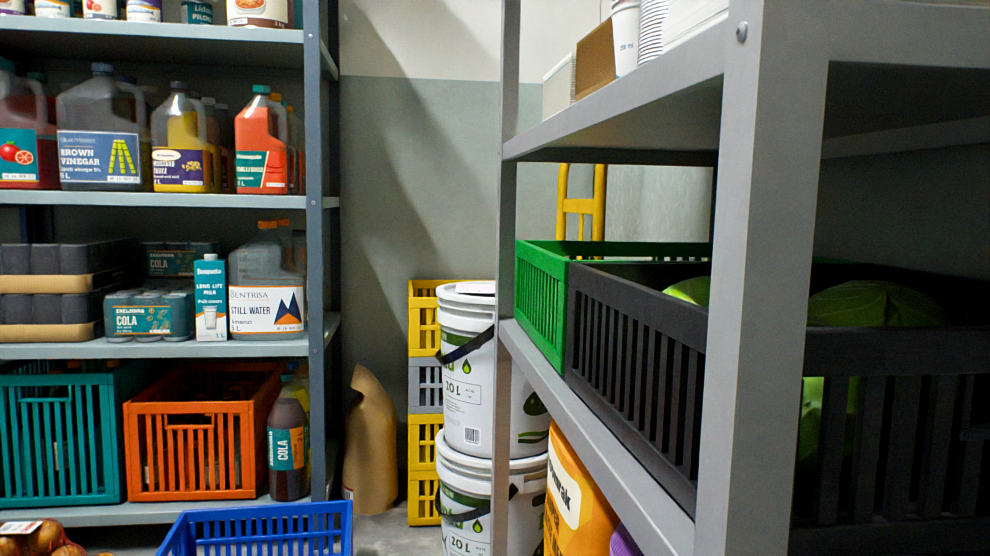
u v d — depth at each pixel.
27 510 1.642
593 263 0.751
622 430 0.577
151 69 1.960
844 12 0.313
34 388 1.844
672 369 0.492
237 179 1.594
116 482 1.666
